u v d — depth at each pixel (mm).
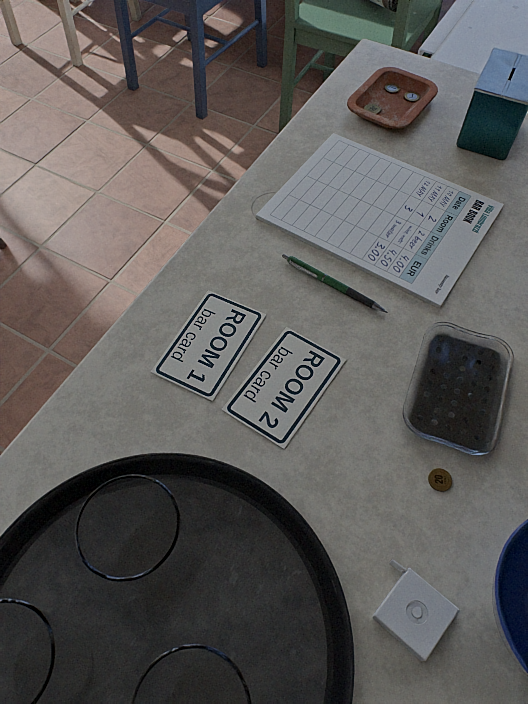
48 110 2283
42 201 2005
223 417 547
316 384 563
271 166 736
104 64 2454
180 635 443
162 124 2225
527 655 421
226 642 440
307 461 522
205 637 442
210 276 639
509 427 538
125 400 558
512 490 505
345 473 516
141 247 1885
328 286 630
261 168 734
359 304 617
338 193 699
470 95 814
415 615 438
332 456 525
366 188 703
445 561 474
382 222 672
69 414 550
